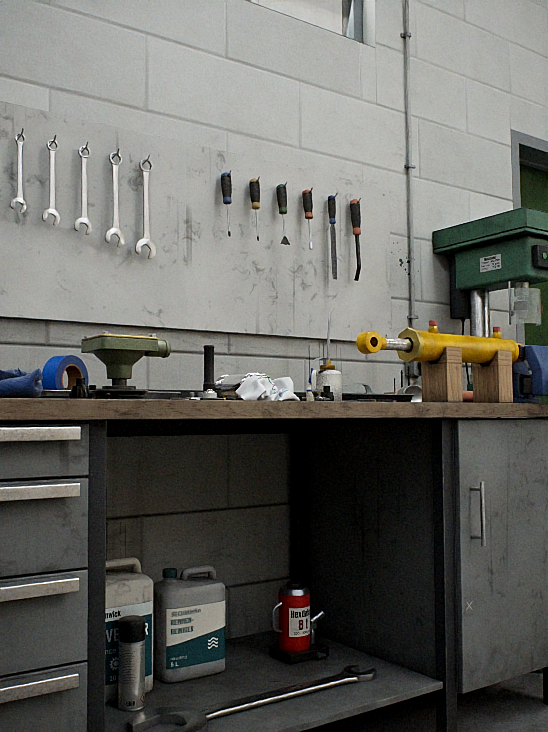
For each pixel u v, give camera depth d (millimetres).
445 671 1970
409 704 2257
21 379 1380
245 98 2571
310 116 2731
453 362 2005
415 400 2442
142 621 1814
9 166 2080
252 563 2482
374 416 1820
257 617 2480
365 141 2878
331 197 2689
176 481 2341
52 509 1386
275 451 2559
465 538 2011
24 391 1373
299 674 2039
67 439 1375
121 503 2233
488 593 2051
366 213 2832
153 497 2293
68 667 1385
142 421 2230
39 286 2110
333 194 2745
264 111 2614
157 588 2028
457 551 2007
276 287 2575
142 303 2287
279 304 2578
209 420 2360
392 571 2204
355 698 1860
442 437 2009
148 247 2277
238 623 2438
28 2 2156
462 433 2027
